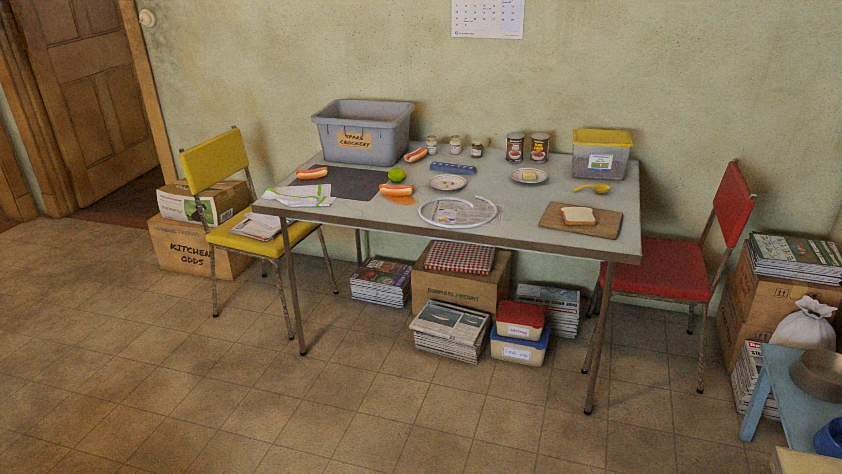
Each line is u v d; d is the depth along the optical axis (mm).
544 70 2399
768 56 2131
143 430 2163
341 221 2025
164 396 2316
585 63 2337
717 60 2188
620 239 1831
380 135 2331
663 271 2190
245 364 2473
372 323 2703
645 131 2390
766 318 2186
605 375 2365
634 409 2200
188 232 2972
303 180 2299
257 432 2143
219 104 2974
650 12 2181
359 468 1992
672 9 2154
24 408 2276
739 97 2224
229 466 2012
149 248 3374
